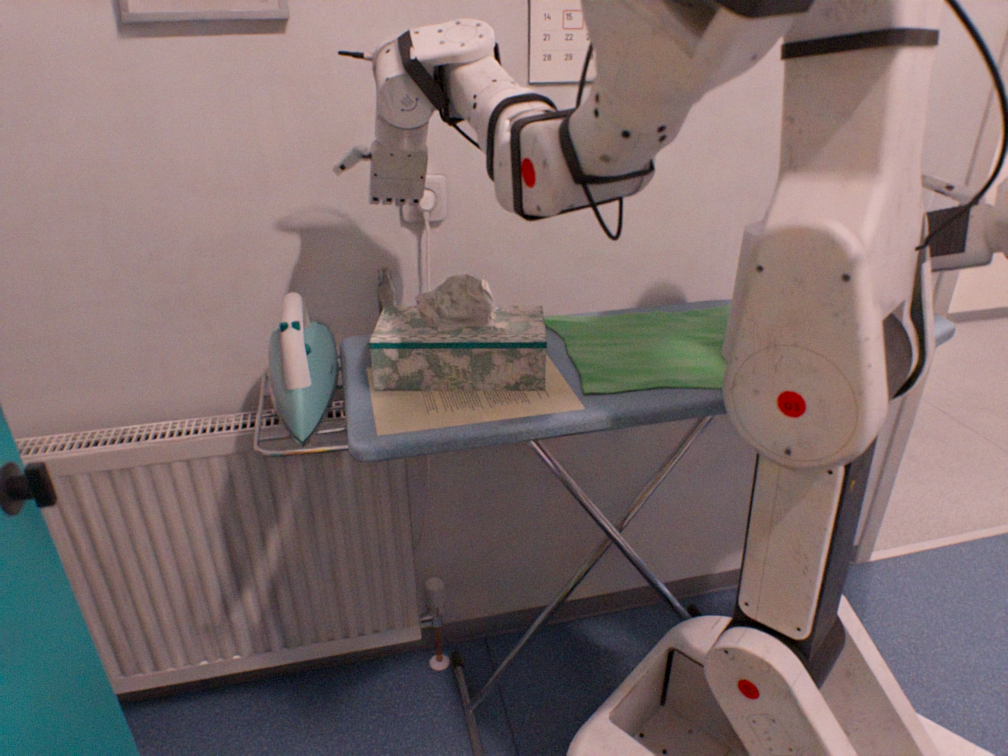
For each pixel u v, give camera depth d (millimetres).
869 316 618
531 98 775
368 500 1364
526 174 691
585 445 1552
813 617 833
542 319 1081
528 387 1042
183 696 1584
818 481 760
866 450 771
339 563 1417
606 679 1620
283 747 1471
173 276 1183
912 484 2279
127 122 1063
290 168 1149
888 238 646
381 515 1392
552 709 1550
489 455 1503
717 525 1766
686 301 1444
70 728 658
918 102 633
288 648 1489
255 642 1460
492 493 1552
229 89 1076
